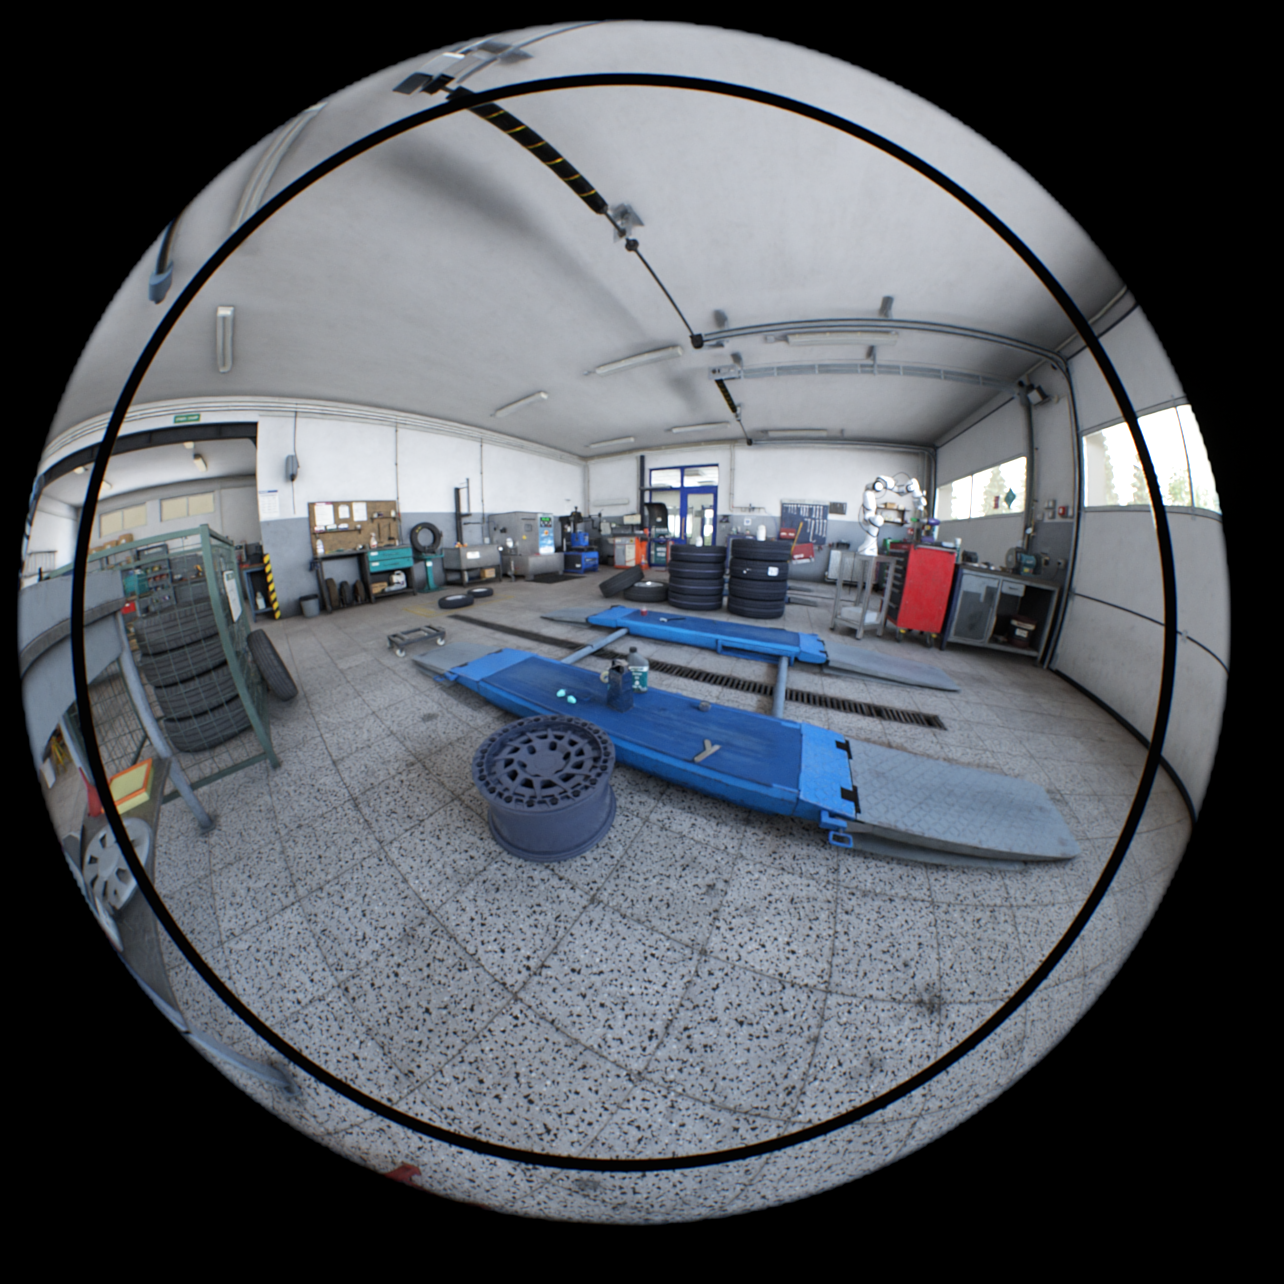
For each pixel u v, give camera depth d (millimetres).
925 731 1138
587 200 925
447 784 958
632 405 4865
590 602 3967
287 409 2500
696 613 3432
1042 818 442
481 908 556
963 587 1935
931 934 353
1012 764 762
